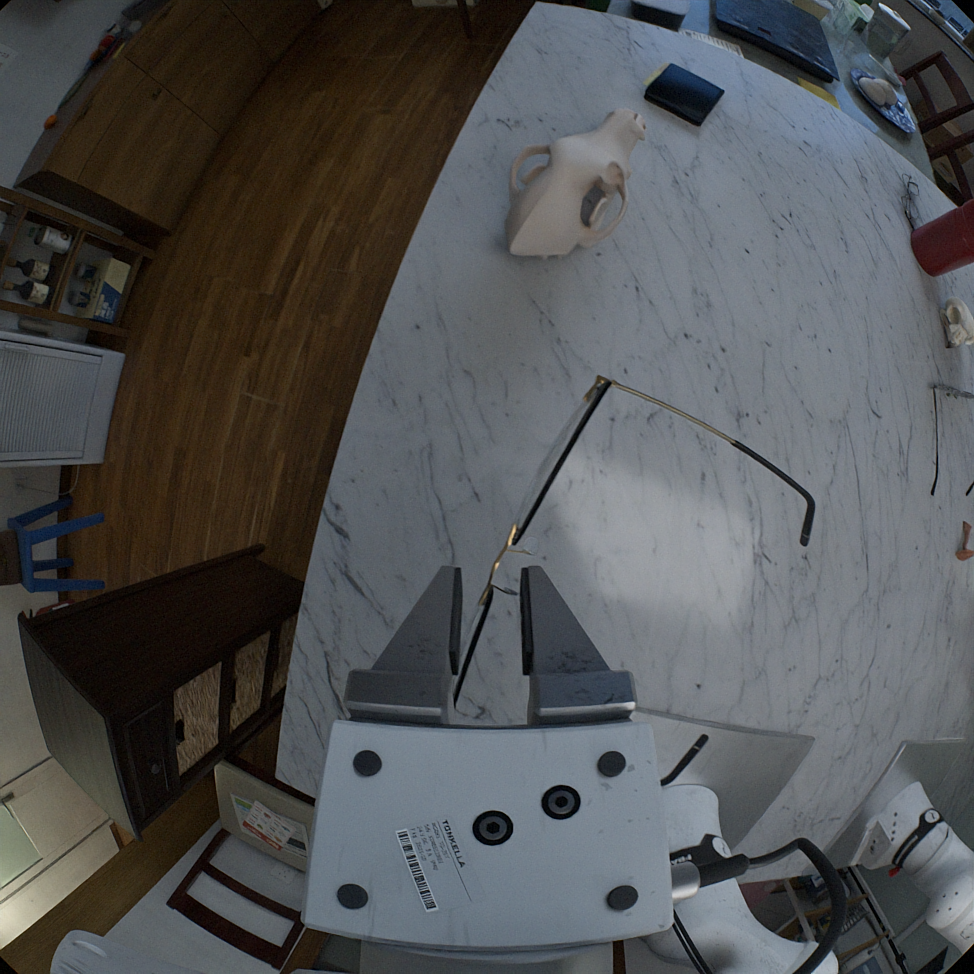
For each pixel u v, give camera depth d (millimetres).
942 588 381
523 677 467
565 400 444
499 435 455
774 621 426
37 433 1093
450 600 129
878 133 400
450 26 1200
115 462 1505
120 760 454
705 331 420
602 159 324
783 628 425
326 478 1365
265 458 1391
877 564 401
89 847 1455
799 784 426
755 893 986
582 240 391
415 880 62
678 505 436
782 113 370
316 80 1291
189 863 869
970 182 675
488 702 474
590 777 80
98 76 531
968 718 361
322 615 493
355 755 83
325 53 1277
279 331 1361
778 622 425
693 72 385
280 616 1032
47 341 1010
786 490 417
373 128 1276
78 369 1223
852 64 372
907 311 370
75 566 1602
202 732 776
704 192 406
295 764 519
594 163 322
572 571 454
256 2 843
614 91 407
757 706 433
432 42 1217
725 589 433
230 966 522
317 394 1354
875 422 393
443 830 71
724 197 402
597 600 452
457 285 451
